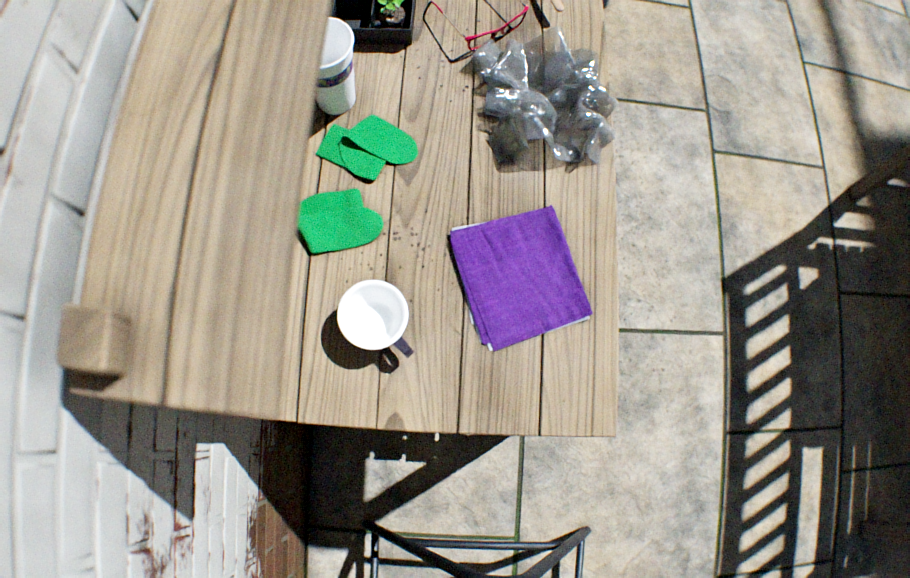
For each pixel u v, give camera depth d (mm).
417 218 971
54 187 481
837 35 2138
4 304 413
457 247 952
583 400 915
